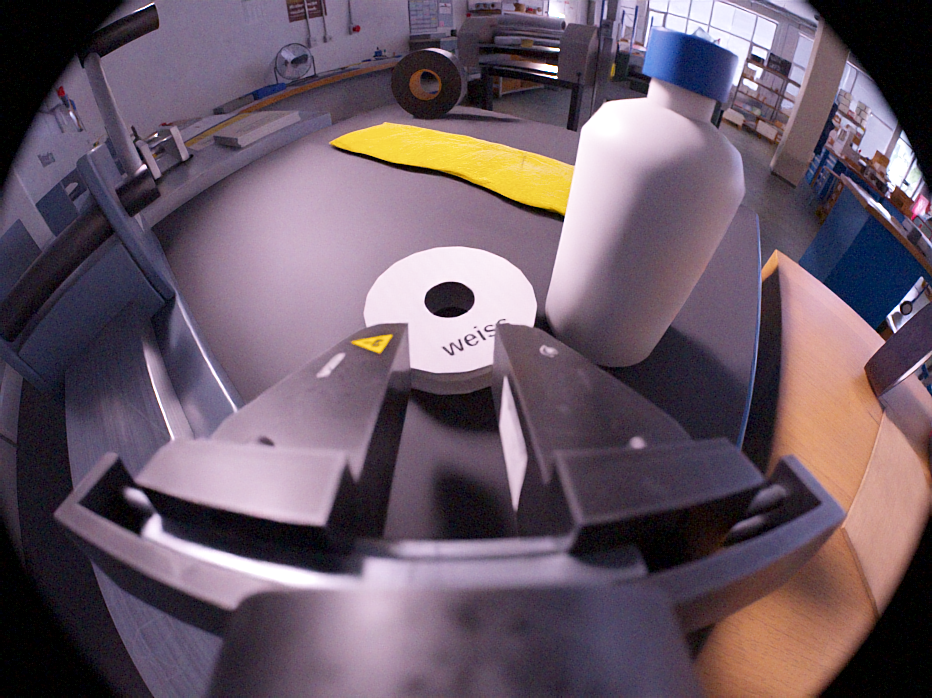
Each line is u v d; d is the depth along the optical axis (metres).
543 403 0.069
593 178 0.091
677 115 0.068
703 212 0.075
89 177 0.078
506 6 2.696
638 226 0.088
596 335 0.131
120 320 0.123
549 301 0.154
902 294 0.789
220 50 1.471
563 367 0.084
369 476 0.056
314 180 0.276
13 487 0.093
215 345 0.161
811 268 1.471
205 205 0.278
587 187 0.096
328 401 0.067
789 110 3.986
